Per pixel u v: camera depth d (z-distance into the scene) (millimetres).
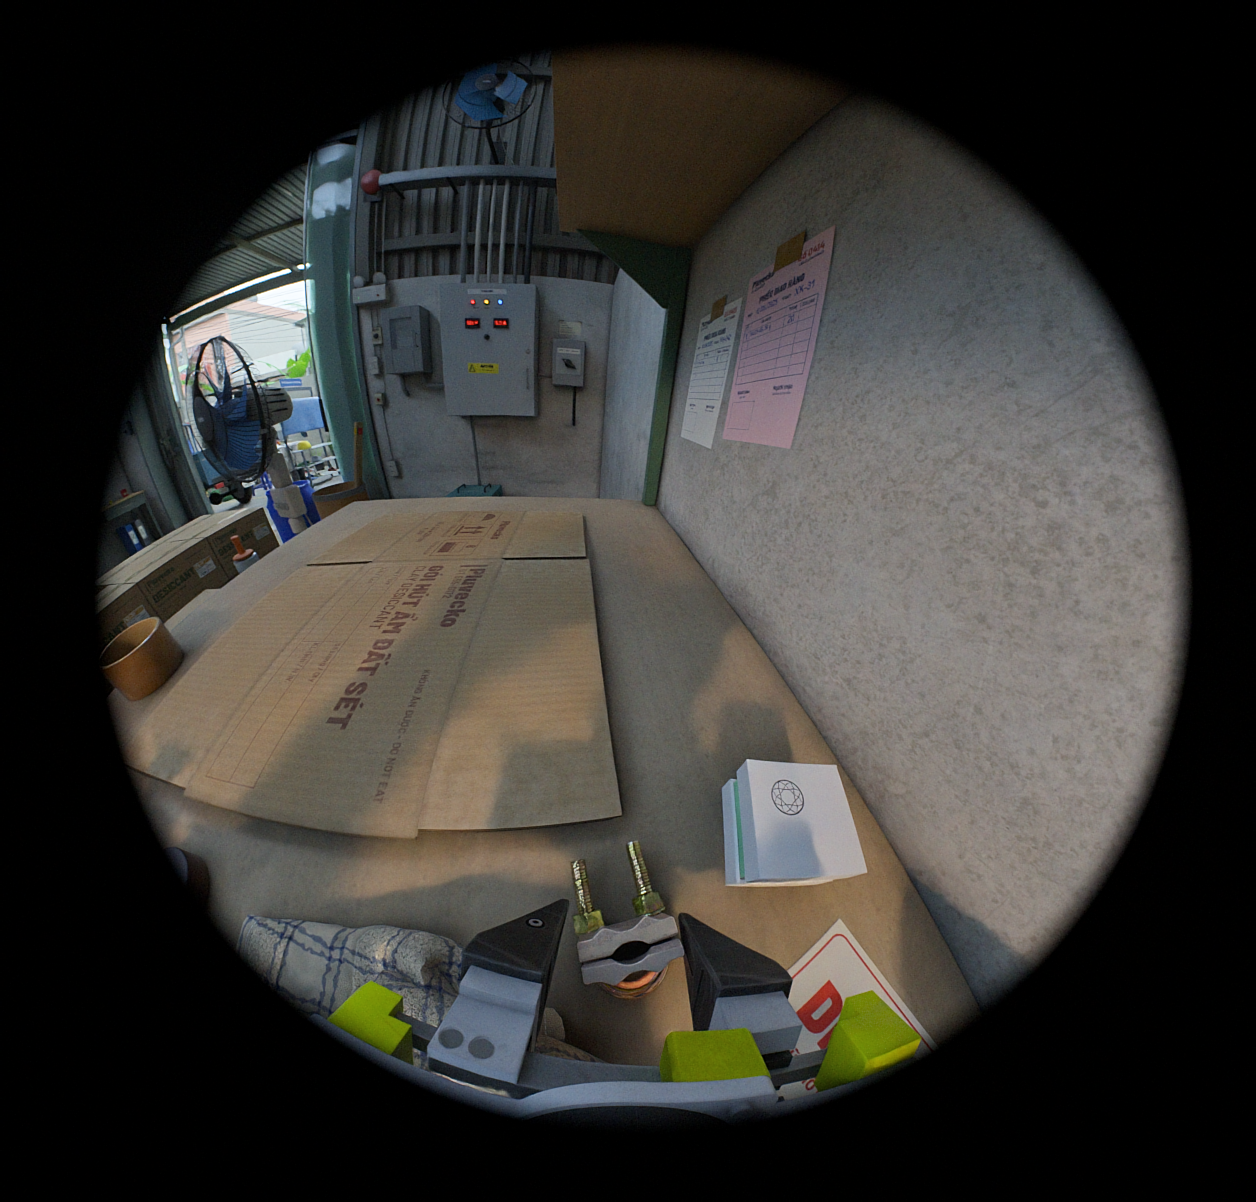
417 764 140
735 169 187
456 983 64
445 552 356
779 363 243
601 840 139
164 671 112
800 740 206
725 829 146
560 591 313
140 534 930
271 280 1784
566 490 2267
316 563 293
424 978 56
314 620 214
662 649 280
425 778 135
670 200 262
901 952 80
